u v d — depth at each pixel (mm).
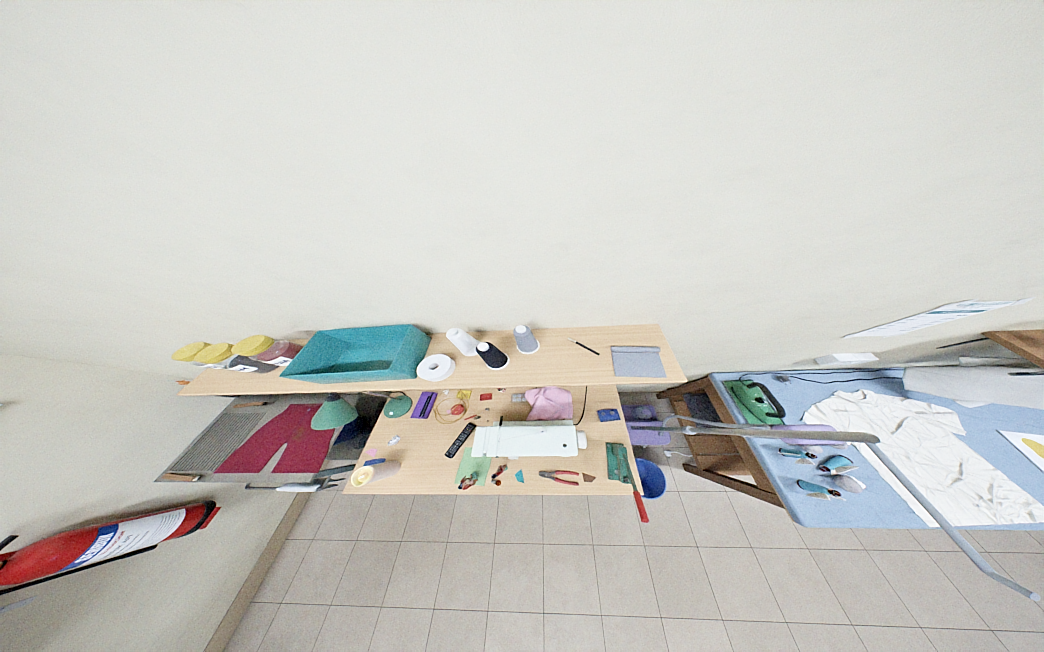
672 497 1303
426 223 264
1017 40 142
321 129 180
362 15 130
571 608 1056
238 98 162
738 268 350
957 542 249
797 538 1154
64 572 695
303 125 177
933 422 835
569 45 142
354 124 177
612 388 1092
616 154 199
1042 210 260
